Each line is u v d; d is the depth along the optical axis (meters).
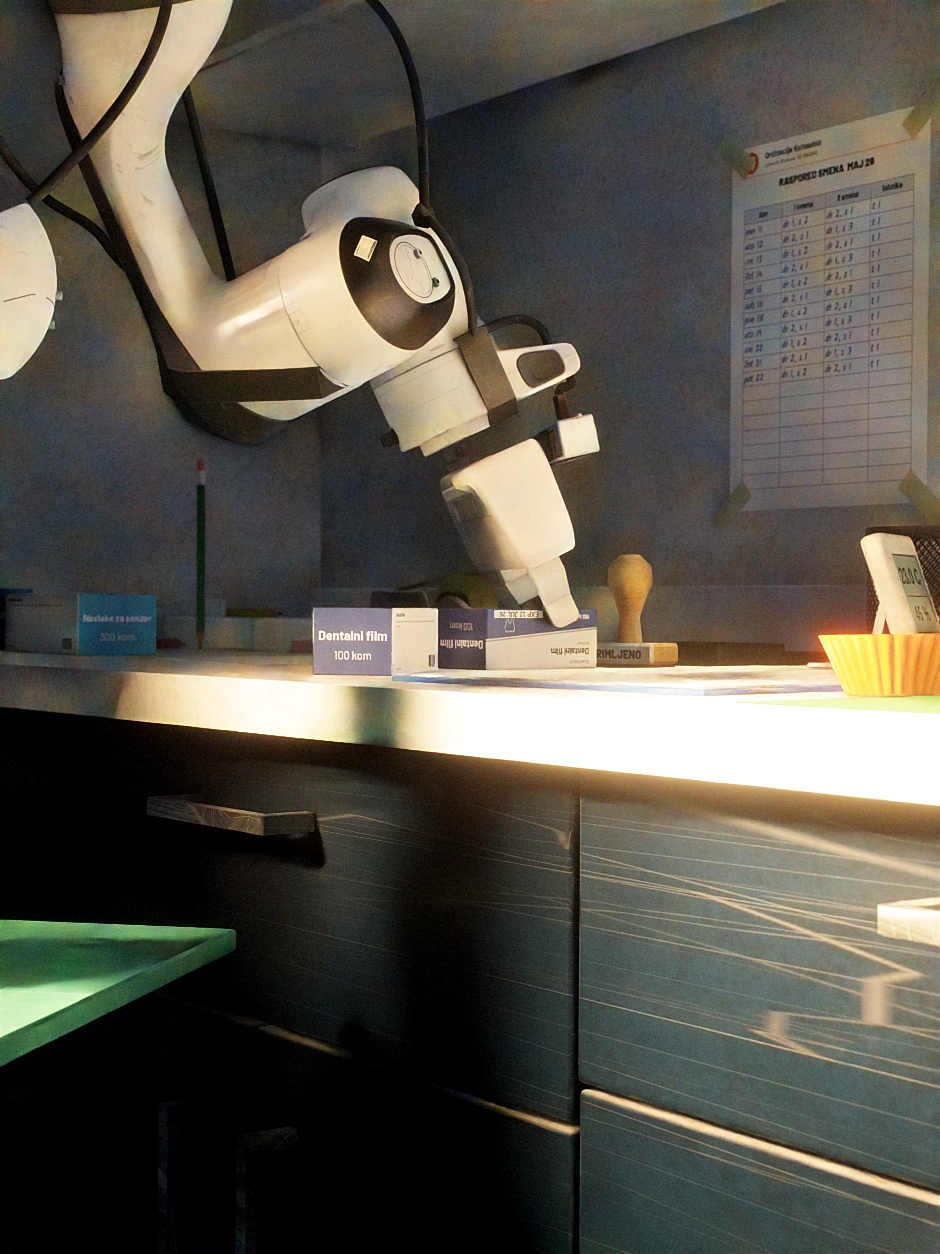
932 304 1.517
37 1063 1.454
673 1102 0.911
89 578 2.039
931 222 1.518
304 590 2.189
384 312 1.232
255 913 1.205
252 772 1.208
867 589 1.544
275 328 1.249
